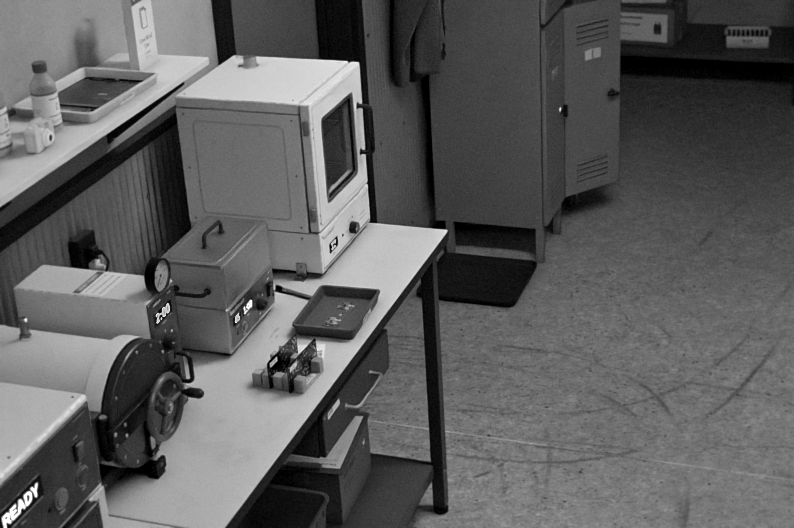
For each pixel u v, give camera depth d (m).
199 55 3.914
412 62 5.276
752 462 4.384
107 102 3.121
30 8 3.144
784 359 4.941
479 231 6.075
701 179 6.445
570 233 6.000
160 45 3.705
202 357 3.319
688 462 4.405
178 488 2.832
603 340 5.142
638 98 7.494
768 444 4.469
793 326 5.151
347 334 3.346
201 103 3.564
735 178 6.432
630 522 4.144
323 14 4.913
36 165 2.818
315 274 3.688
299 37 4.810
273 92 3.562
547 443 4.550
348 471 3.934
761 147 6.756
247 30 4.428
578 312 5.349
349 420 3.338
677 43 7.554
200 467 2.897
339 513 3.911
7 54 3.079
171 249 3.306
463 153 5.669
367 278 3.648
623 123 7.165
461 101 5.578
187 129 3.610
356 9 4.897
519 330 5.249
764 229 5.919
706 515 4.153
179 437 3.006
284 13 4.677
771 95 7.411
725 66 7.888
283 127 3.511
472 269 5.727
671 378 4.870
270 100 3.506
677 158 6.694
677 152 6.763
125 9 3.280
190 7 3.840
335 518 3.923
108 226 3.504
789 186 6.312
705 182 6.411
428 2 5.149
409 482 4.097
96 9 3.399
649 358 5.004
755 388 4.778
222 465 2.898
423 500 4.307
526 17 5.344
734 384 4.809
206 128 3.590
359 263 3.732
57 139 2.950
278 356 3.170
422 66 5.229
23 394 2.480
